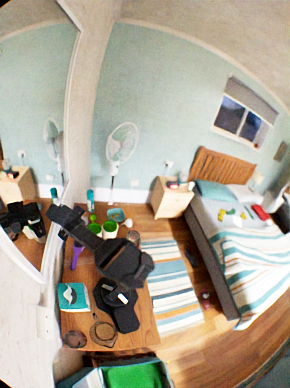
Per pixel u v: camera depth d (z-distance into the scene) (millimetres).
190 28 692
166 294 1294
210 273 1451
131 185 2072
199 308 1203
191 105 1463
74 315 423
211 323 1064
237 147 1971
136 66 1081
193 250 1838
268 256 1204
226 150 1977
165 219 2178
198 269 1617
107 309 490
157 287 1341
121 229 877
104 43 757
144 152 1776
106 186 1992
